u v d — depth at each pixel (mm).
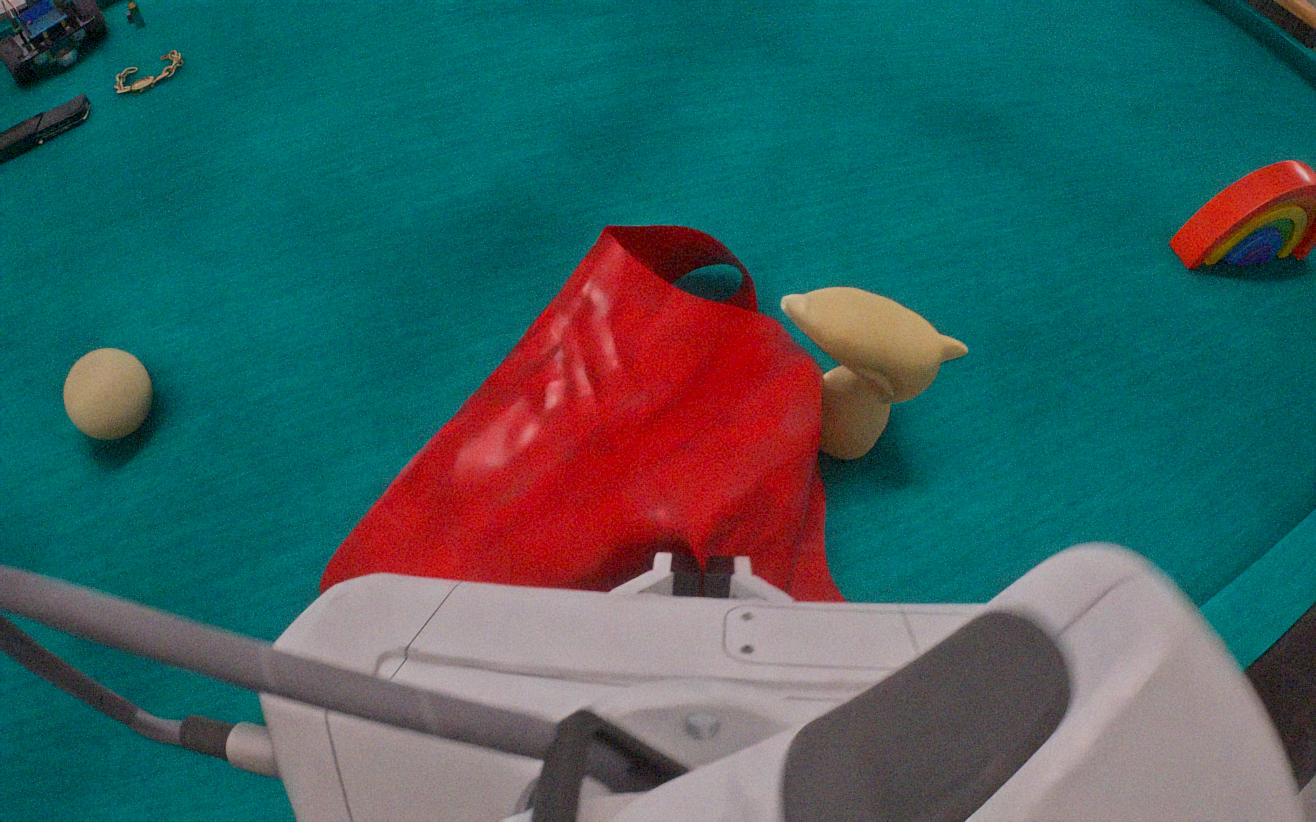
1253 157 580
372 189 481
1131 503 360
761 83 561
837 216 472
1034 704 50
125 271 442
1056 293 444
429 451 335
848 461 372
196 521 343
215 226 464
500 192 478
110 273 442
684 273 435
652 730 119
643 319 383
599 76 560
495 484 319
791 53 593
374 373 395
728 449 246
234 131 530
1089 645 52
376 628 157
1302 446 384
